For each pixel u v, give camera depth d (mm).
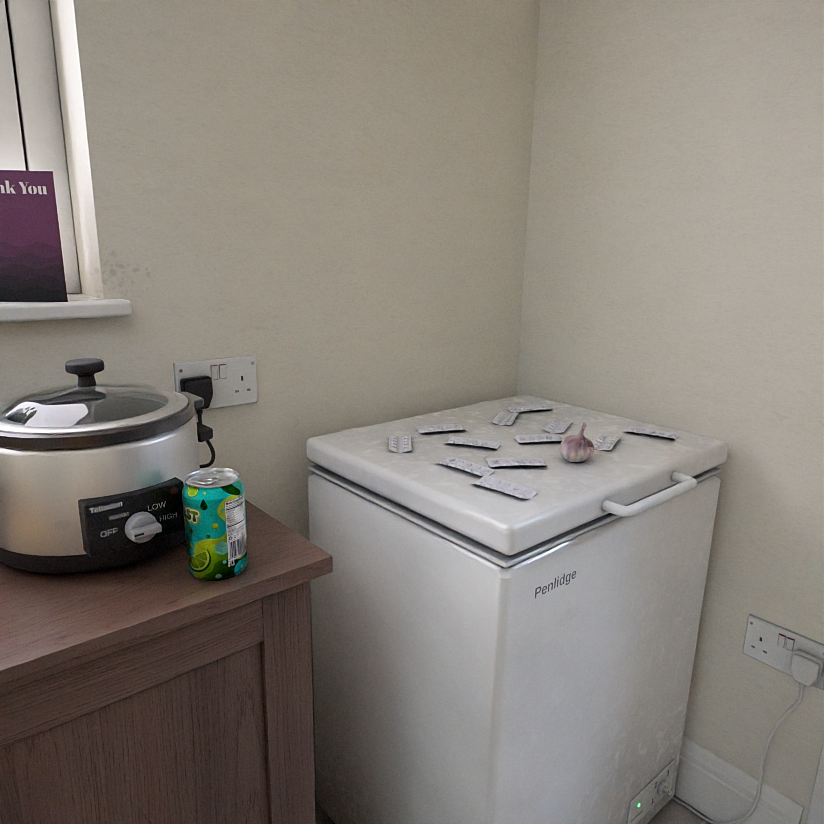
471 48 1337
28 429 685
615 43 1318
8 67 942
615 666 1100
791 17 1079
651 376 1370
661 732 1291
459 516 893
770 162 1136
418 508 959
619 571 1039
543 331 1567
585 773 1110
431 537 955
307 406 1257
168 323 1051
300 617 803
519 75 1440
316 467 1194
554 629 947
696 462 1131
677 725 1339
